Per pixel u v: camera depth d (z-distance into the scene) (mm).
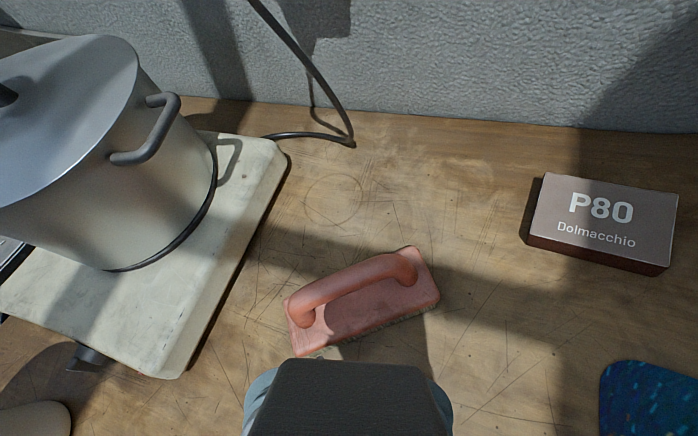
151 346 345
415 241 392
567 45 335
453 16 349
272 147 435
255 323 397
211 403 369
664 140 374
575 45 333
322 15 399
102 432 385
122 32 544
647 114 369
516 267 353
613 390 289
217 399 369
